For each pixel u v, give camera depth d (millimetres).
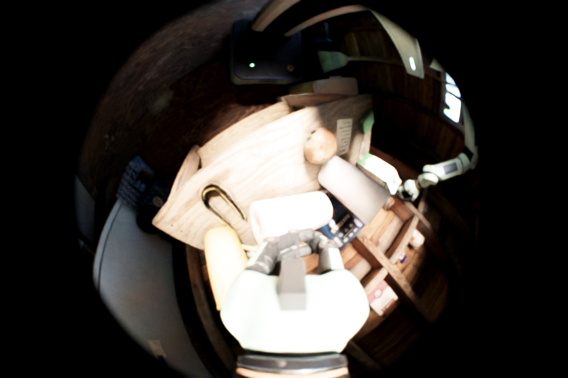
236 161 234
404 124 638
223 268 215
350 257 570
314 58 623
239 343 335
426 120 344
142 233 524
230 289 69
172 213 209
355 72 682
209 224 290
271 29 202
